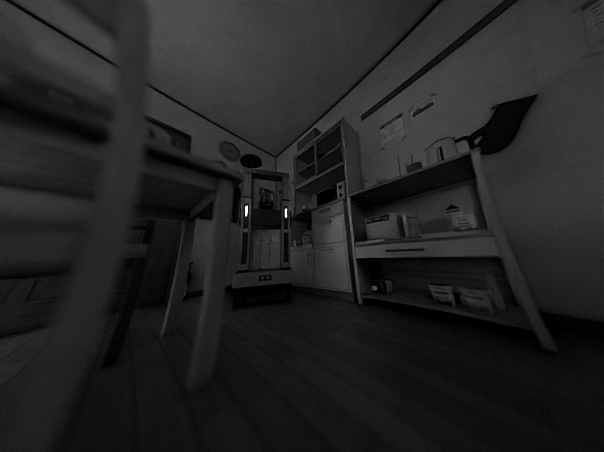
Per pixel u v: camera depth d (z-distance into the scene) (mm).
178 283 960
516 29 1253
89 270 267
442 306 949
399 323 893
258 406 433
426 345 692
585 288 955
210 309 552
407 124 1570
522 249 1063
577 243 977
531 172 1087
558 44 1137
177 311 943
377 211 1635
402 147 1565
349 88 2087
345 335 753
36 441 232
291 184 2743
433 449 355
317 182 1973
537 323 747
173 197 840
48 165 614
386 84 1780
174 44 1751
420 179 1157
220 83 2014
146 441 405
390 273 1462
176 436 400
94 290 267
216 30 1645
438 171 1072
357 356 602
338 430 374
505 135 1153
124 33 329
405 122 1585
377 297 1134
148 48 346
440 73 1473
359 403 429
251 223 1430
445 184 1265
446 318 998
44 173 660
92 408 527
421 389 479
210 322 548
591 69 1055
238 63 1841
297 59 1809
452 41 1465
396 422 393
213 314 556
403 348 660
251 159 1734
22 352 1037
